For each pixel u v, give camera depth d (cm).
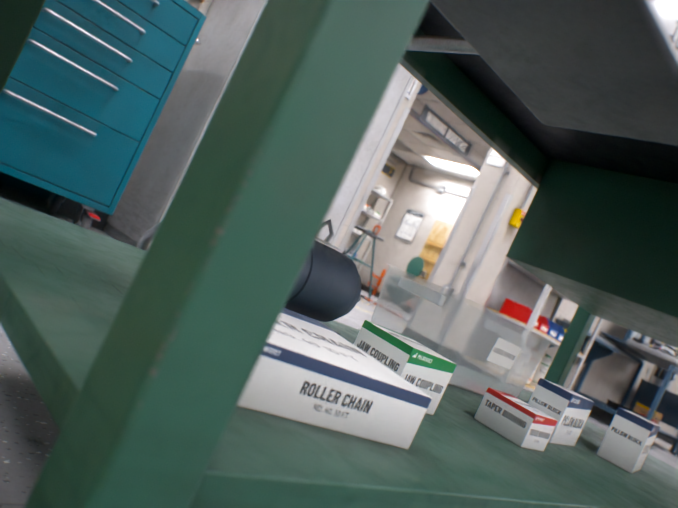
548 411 101.4
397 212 1177.7
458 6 43.3
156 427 24.5
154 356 23.9
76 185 211.7
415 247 1118.8
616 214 142.3
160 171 253.1
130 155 220.4
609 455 113.8
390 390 49.8
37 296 45.7
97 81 206.0
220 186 24.7
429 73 124.5
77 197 213.0
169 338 23.8
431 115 719.0
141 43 211.4
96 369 26.7
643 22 35.1
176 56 220.4
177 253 25.3
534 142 153.0
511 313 466.8
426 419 70.1
